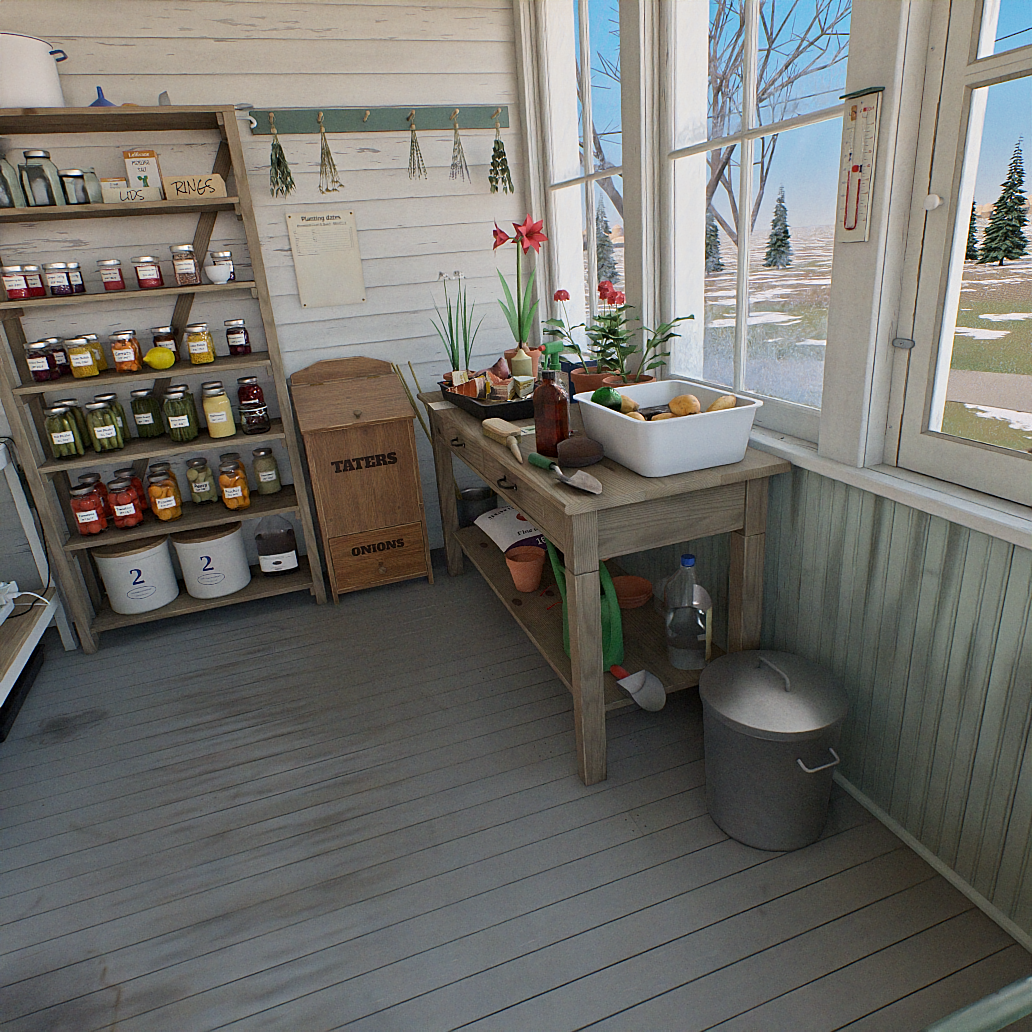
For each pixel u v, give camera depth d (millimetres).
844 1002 1228
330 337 2821
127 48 2336
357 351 2875
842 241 1389
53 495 2669
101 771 1954
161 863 1632
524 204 2916
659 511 1588
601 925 1404
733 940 1351
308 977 1345
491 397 2318
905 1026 1185
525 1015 1248
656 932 1378
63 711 2242
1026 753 1236
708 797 1639
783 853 1530
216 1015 1289
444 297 2922
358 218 2723
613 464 1694
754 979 1278
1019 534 1139
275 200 2609
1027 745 1232
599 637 1630
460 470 3178
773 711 1442
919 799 1490
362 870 1571
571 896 1469
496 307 3011
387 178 2716
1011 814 1287
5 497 2612
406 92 2646
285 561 2822
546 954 1352
